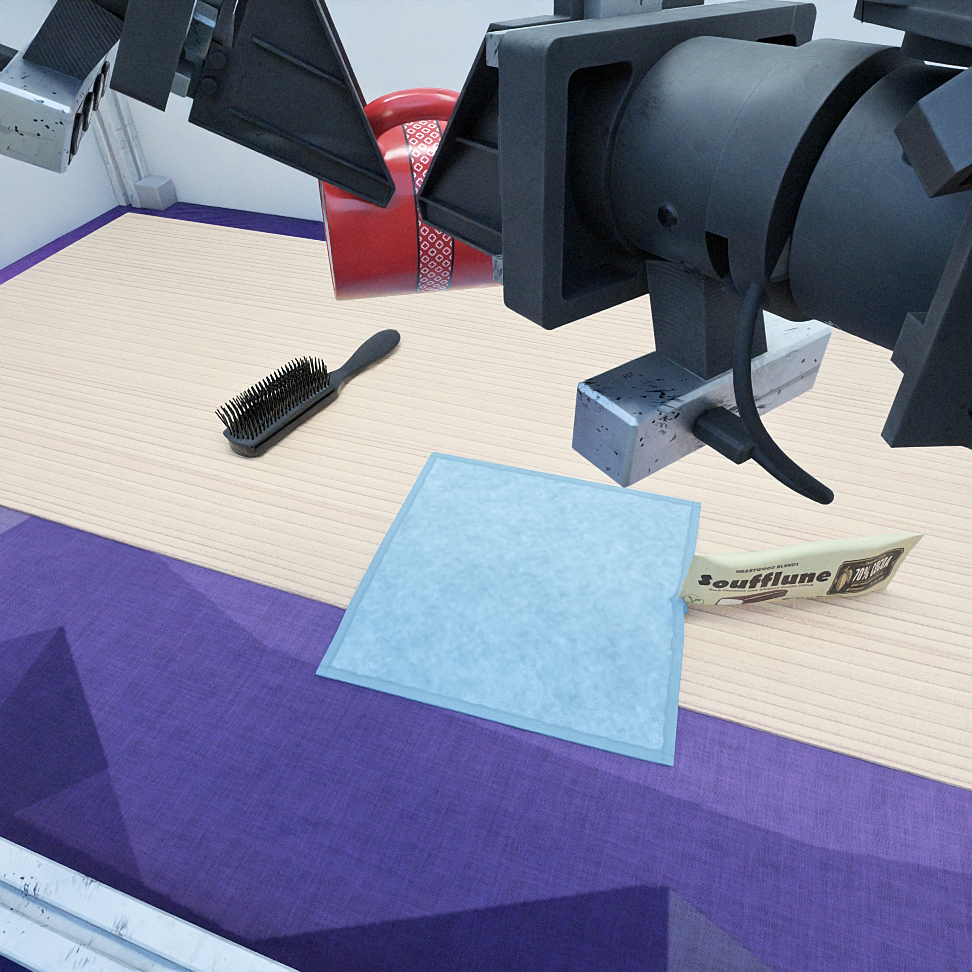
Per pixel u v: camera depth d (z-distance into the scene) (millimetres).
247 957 320
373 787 419
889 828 399
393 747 437
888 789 416
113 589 528
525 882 380
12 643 493
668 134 170
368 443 647
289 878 382
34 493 600
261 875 383
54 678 472
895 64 151
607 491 596
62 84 258
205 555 548
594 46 166
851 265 144
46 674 475
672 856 390
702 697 458
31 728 446
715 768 426
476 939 361
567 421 669
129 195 1046
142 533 566
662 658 477
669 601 506
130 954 327
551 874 383
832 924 364
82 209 1008
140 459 632
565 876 383
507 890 378
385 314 816
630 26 170
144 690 466
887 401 691
